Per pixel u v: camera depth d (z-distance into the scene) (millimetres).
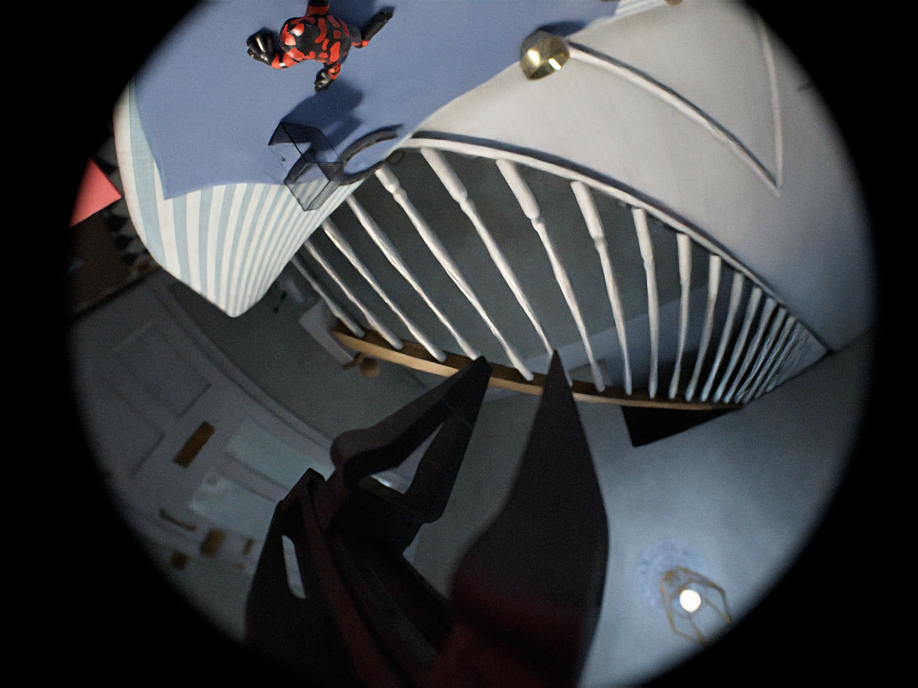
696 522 487
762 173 180
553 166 311
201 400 604
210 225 112
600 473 1053
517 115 276
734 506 405
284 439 946
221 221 123
